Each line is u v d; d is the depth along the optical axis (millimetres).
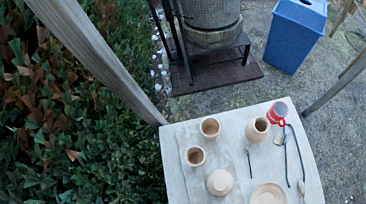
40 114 284
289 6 946
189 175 608
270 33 1303
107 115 641
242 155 620
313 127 1269
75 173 354
